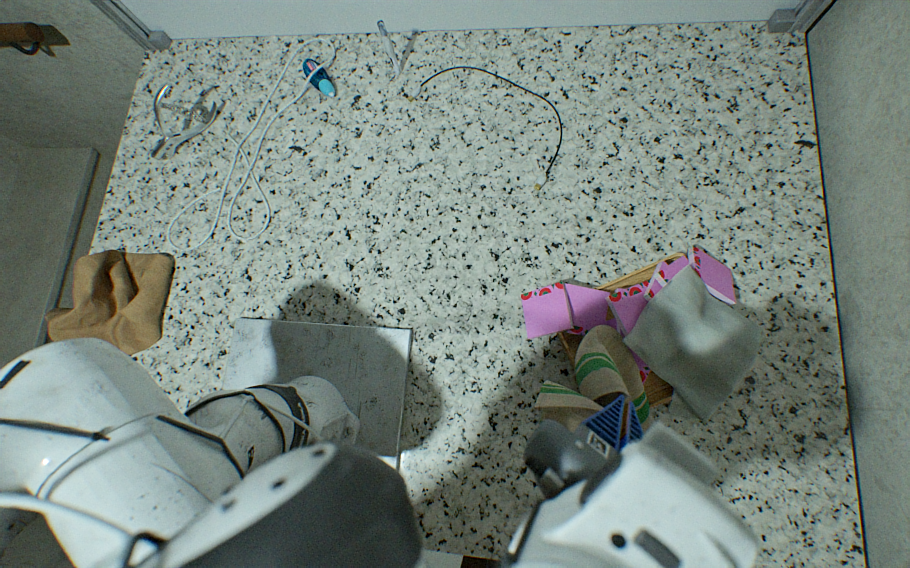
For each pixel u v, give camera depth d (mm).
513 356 672
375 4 781
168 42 900
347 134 802
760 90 721
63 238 1497
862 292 629
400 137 787
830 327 625
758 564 571
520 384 661
